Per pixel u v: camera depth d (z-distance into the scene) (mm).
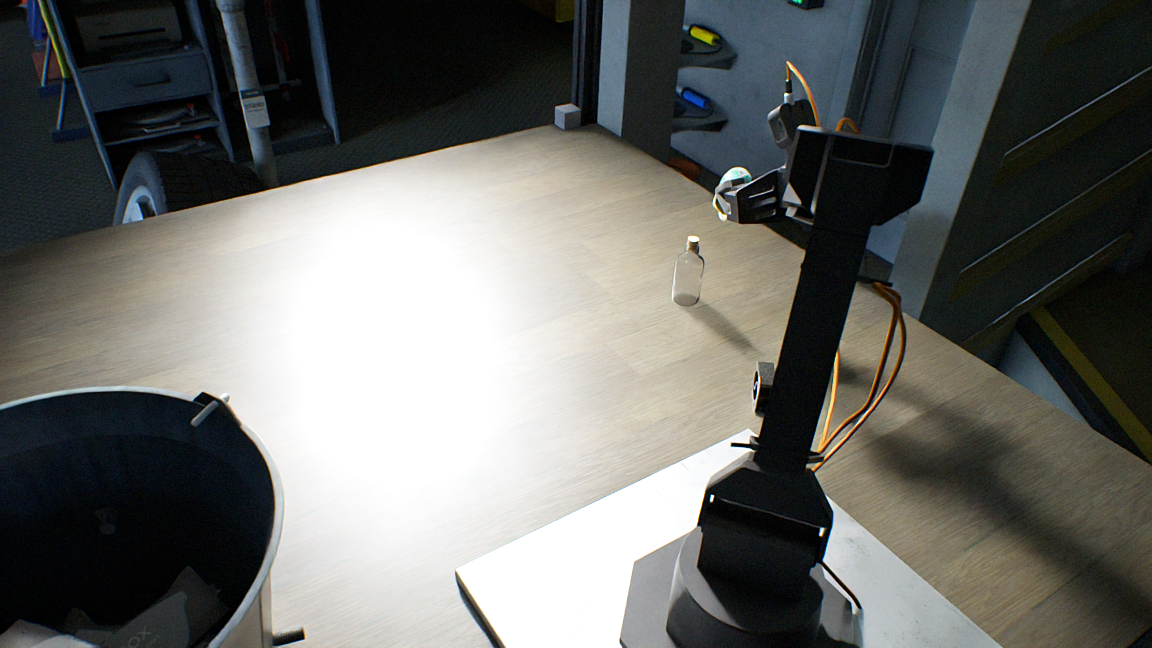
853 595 775
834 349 620
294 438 953
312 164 3427
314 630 759
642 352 1095
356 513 868
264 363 1058
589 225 1356
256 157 1978
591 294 1199
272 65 3679
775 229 3098
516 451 945
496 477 913
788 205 1006
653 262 1272
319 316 1140
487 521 864
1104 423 1634
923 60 2579
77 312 1133
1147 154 1846
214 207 1372
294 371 1047
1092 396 1697
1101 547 858
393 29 4832
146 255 1251
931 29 2509
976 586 815
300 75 3744
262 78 3608
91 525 700
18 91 3959
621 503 870
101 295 1166
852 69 2691
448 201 1409
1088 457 961
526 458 937
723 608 676
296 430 963
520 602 772
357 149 3550
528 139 1615
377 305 1164
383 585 799
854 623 763
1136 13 1506
